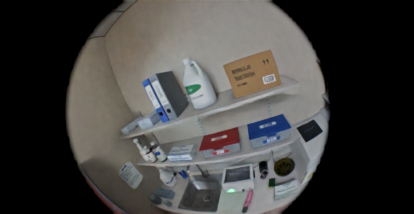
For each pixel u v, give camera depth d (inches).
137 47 34.76
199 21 26.72
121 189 29.57
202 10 24.78
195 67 24.40
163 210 40.36
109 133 35.24
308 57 19.92
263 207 20.73
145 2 25.39
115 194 25.64
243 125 35.75
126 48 35.94
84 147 22.59
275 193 21.53
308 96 25.22
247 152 24.39
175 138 46.85
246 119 35.34
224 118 37.32
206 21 26.28
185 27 28.45
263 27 22.39
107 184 25.10
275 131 21.08
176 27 28.99
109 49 38.10
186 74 24.42
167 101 26.20
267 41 23.99
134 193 33.82
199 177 46.77
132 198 31.49
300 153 22.90
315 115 25.69
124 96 45.95
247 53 27.41
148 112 45.26
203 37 28.70
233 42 27.20
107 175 27.28
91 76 30.64
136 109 46.71
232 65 19.91
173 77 32.28
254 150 23.79
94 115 30.61
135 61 37.35
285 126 20.24
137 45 34.42
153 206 37.89
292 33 19.04
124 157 37.91
